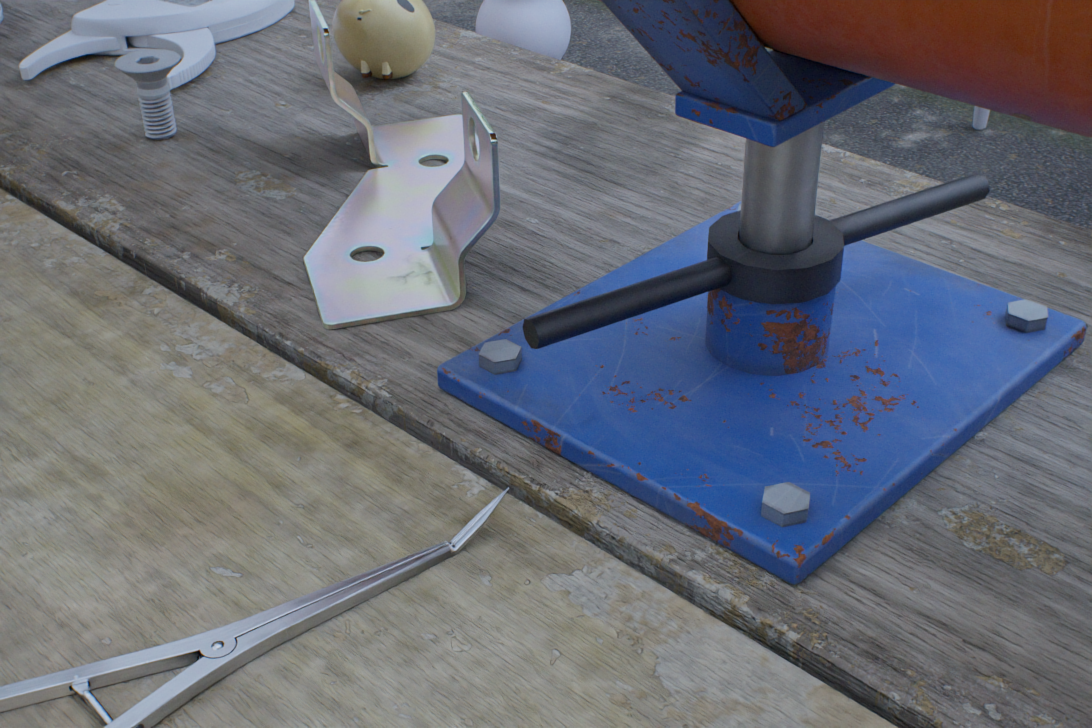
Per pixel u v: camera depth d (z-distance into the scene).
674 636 0.293
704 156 0.498
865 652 0.287
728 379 0.361
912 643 0.289
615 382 0.361
